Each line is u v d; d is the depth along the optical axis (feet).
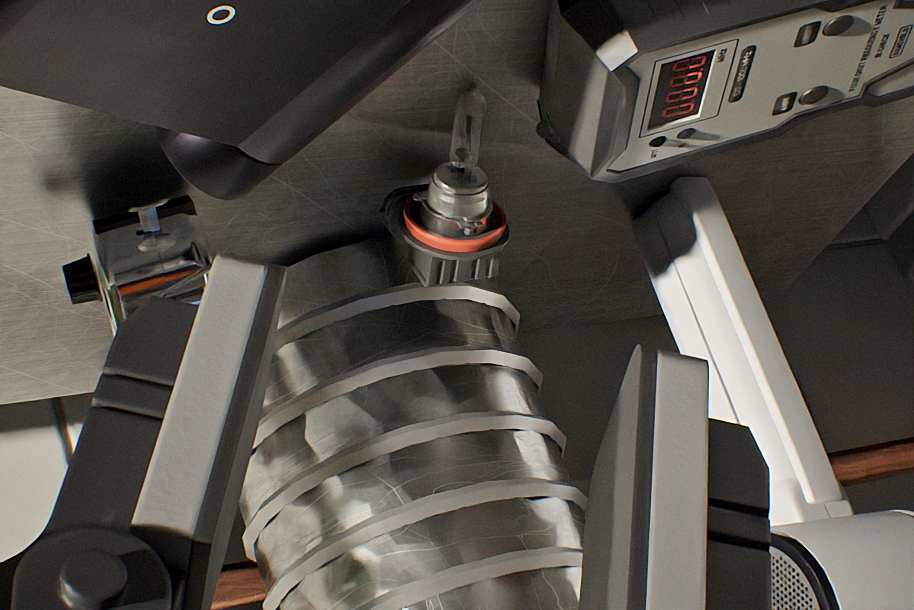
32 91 1.355
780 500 1.900
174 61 1.381
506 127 1.838
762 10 1.591
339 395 1.859
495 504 1.821
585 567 0.616
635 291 2.286
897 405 2.713
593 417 2.513
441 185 1.773
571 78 1.654
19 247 1.736
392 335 1.880
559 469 1.919
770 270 2.368
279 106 1.479
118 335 0.576
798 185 2.175
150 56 1.366
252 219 1.832
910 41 1.723
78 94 1.377
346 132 1.749
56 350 1.933
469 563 1.781
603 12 1.579
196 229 1.677
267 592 1.924
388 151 1.804
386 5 1.407
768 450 1.922
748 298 1.997
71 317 1.883
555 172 1.952
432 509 1.797
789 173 2.139
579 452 2.477
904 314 2.806
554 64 1.672
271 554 1.883
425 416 1.845
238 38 1.382
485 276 1.829
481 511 1.811
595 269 2.193
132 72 1.375
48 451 2.211
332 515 1.825
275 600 1.878
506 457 1.855
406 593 1.766
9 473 2.180
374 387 1.856
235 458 0.537
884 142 2.150
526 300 2.205
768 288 2.417
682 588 0.529
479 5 1.638
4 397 1.986
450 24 1.448
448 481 1.817
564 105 1.699
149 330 0.580
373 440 1.831
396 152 1.811
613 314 2.325
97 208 1.721
